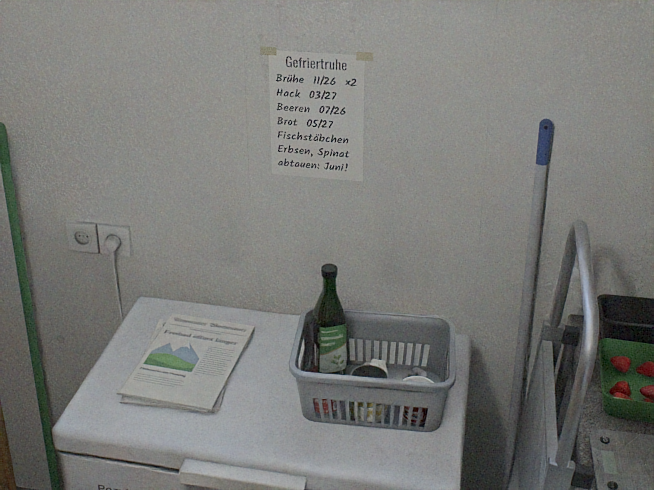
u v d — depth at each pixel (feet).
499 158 6.534
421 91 6.465
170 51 6.777
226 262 7.409
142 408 6.176
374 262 7.102
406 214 6.875
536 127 6.382
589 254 5.451
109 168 7.303
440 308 7.133
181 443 5.870
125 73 6.933
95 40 6.879
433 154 6.635
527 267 6.704
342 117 6.672
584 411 5.927
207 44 6.688
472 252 6.878
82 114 7.160
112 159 7.263
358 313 6.411
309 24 6.454
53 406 8.473
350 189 6.897
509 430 7.251
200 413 6.121
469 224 6.792
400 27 6.316
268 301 7.469
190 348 6.650
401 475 5.588
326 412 6.005
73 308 7.956
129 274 7.675
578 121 6.298
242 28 6.578
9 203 7.134
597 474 5.353
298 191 7.003
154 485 6.009
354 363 6.533
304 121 6.752
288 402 6.203
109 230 7.494
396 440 5.859
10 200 7.123
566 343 6.326
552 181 6.513
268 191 7.062
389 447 5.804
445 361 6.187
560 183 6.506
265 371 6.502
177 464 5.870
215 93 6.831
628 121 6.221
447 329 6.283
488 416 7.434
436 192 6.749
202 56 6.735
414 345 6.417
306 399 5.944
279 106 6.749
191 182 7.184
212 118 6.920
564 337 6.311
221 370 6.419
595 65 6.121
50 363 8.270
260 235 7.236
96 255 7.673
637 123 6.213
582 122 6.295
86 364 8.178
